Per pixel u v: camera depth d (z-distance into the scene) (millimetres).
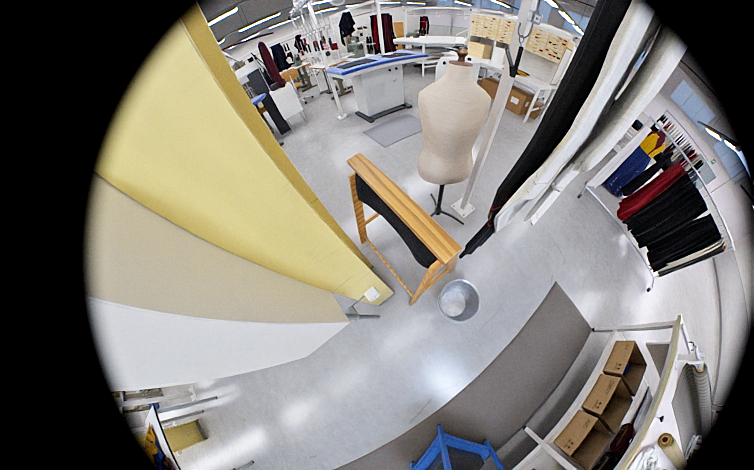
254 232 206
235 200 151
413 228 653
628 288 1315
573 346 1145
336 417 968
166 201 69
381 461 831
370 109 2094
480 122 648
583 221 1624
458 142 735
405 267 1413
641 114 2787
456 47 2384
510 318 1268
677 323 366
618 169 1556
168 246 76
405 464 828
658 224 911
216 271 142
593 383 773
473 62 1251
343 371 1115
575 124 182
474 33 1768
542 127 312
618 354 758
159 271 58
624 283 1340
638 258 1462
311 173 1819
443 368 1143
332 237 368
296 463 727
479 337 1222
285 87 1479
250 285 201
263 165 154
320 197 1675
